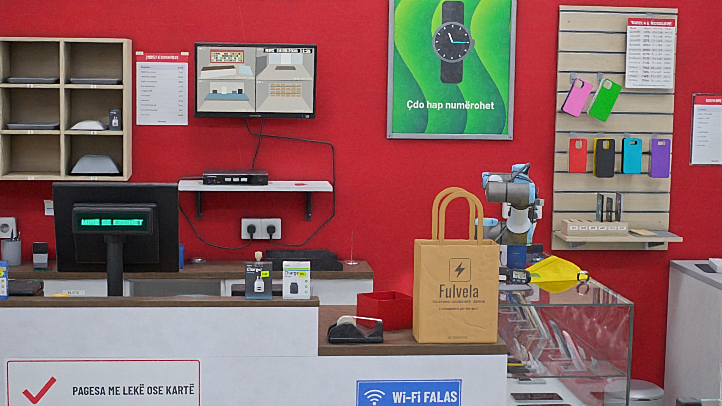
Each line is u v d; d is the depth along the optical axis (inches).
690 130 213.92
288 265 136.10
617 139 211.91
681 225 215.65
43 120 201.89
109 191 139.21
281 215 208.07
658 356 217.88
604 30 209.55
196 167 205.68
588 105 210.72
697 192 215.30
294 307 136.15
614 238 205.70
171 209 140.84
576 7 208.63
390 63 206.61
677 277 212.33
